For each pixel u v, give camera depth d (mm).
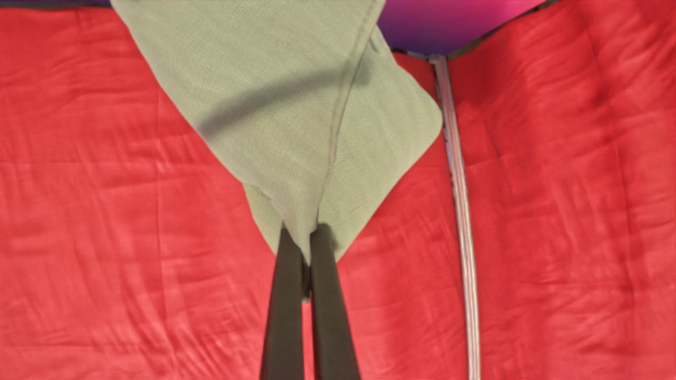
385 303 661
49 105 439
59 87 448
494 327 735
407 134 93
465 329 765
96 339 422
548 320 602
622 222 497
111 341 432
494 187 755
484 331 754
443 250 767
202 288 524
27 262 393
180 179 534
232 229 569
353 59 87
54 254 415
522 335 662
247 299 558
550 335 594
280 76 76
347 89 86
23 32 421
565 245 587
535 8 1627
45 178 425
